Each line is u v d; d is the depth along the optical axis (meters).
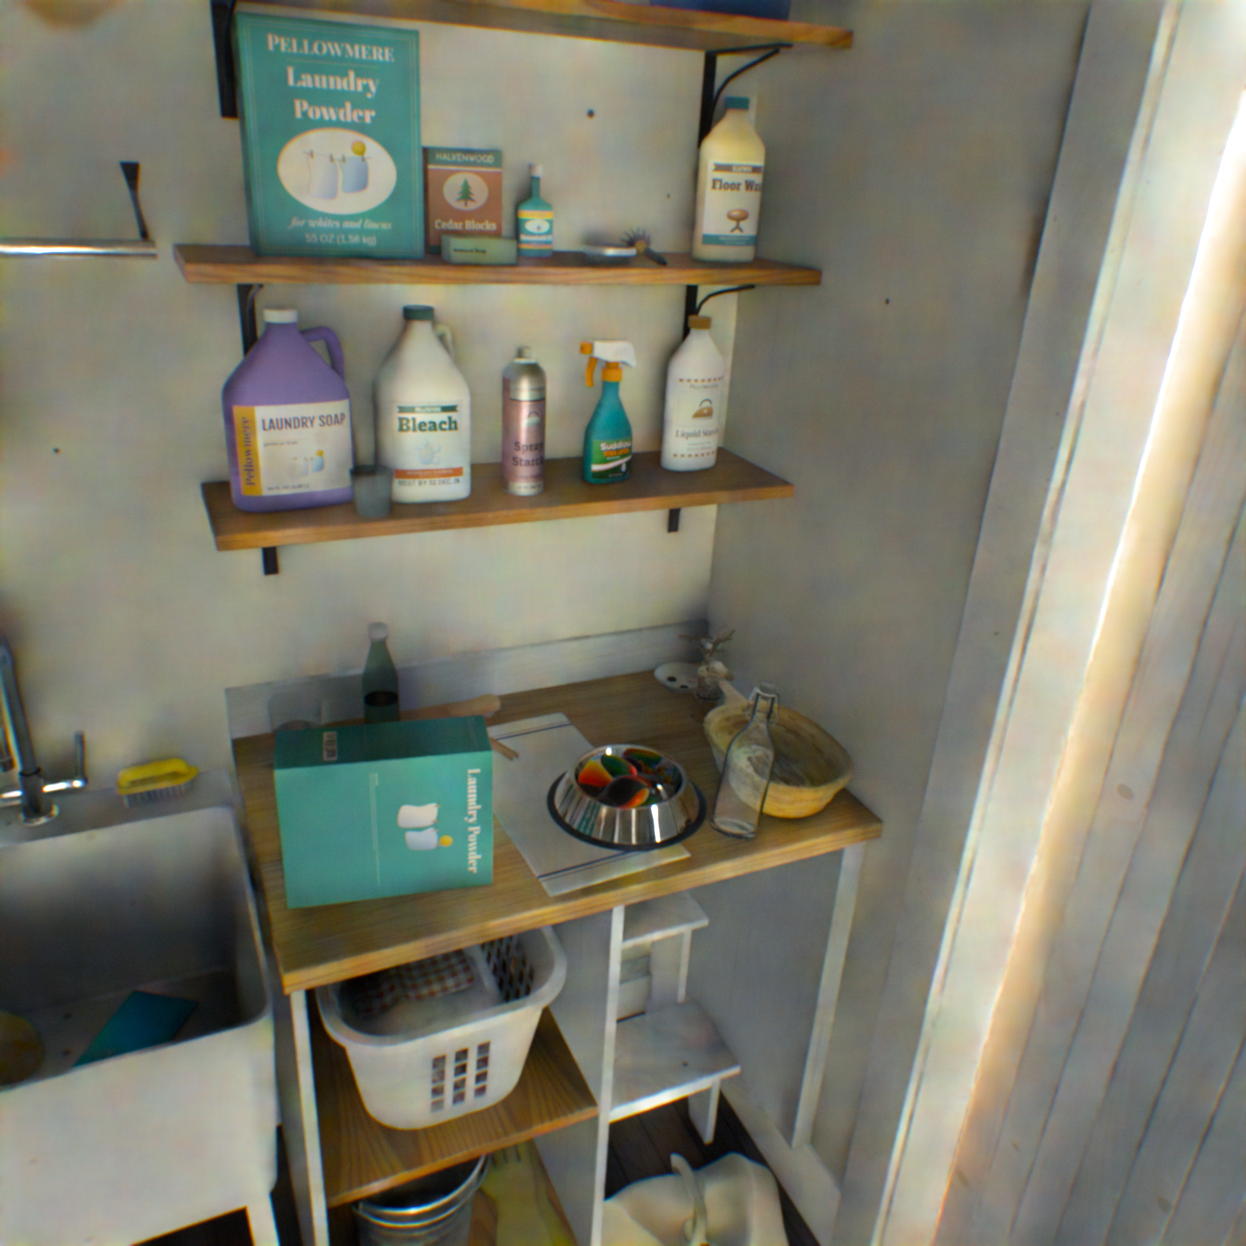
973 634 1.353
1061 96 1.146
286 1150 2.032
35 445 1.438
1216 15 1.028
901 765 1.553
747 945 1.969
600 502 1.566
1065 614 1.301
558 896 1.398
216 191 1.407
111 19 1.285
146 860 1.624
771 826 1.572
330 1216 1.864
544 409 1.544
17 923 1.572
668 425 1.713
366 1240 1.716
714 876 1.487
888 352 1.461
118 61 1.305
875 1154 1.717
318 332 1.412
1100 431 1.196
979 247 1.283
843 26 1.461
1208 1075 1.325
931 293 1.369
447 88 1.477
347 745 1.318
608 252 1.456
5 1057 1.449
